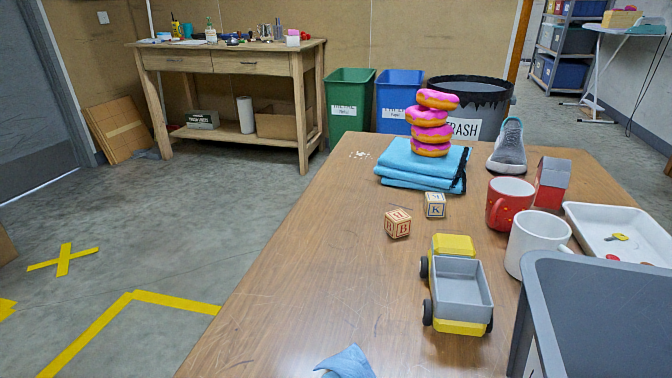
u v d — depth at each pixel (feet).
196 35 8.718
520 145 3.104
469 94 6.826
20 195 7.742
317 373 1.434
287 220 2.423
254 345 1.551
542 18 17.304
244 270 5.626
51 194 7.858
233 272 5.586
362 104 7.610
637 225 2.262
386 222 2.262
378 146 3.622
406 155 2.919
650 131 10.320
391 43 8.473
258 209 7.252
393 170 2.823
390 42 8.468
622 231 2.272
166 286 5.322
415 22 8.139
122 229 6.647
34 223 6.842
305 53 8.082
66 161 8.655
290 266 2.007
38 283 5.393
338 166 3.196
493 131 7.370
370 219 2.428
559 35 14.849
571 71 14.837
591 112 12.686
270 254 2.102
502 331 1.609
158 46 7.833
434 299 1.533
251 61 7.579
